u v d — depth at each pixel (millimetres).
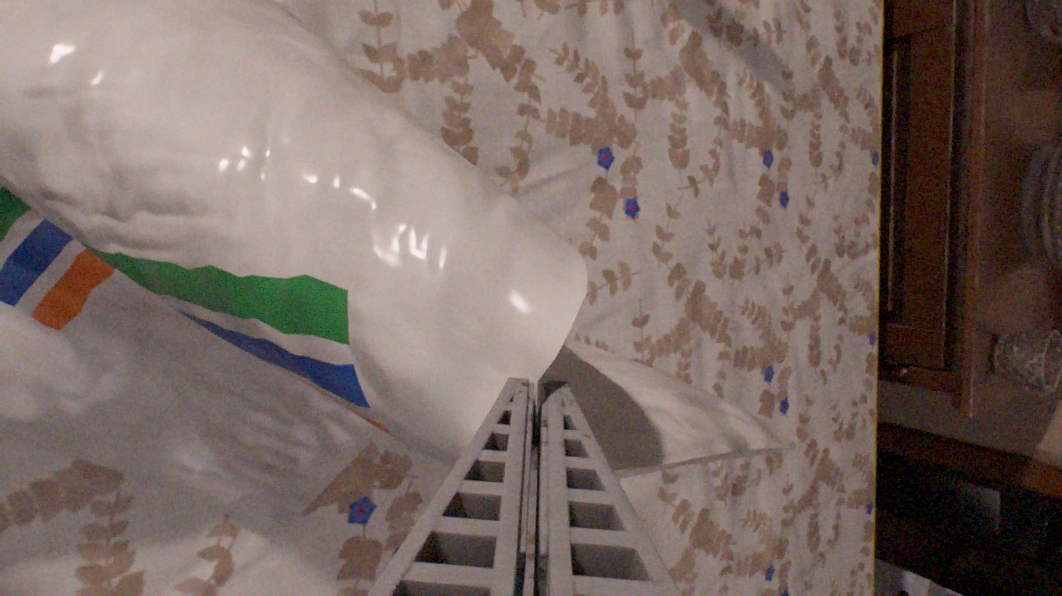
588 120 510
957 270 829
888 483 2101
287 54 176
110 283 293
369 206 142
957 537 2914
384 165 149
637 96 541
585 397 199
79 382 289
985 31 773
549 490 84
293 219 144
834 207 741
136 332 302
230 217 148
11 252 269
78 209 175
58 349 282
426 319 132
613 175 530
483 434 98
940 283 854
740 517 670
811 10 687
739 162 630
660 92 557
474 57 445
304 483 373
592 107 512
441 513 77
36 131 169
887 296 912
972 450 1254
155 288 181
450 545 75
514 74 466
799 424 727
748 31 624
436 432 135
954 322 863
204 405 332
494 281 131
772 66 651
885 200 903
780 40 657
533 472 118
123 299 297
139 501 341
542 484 87
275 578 387
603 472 89
